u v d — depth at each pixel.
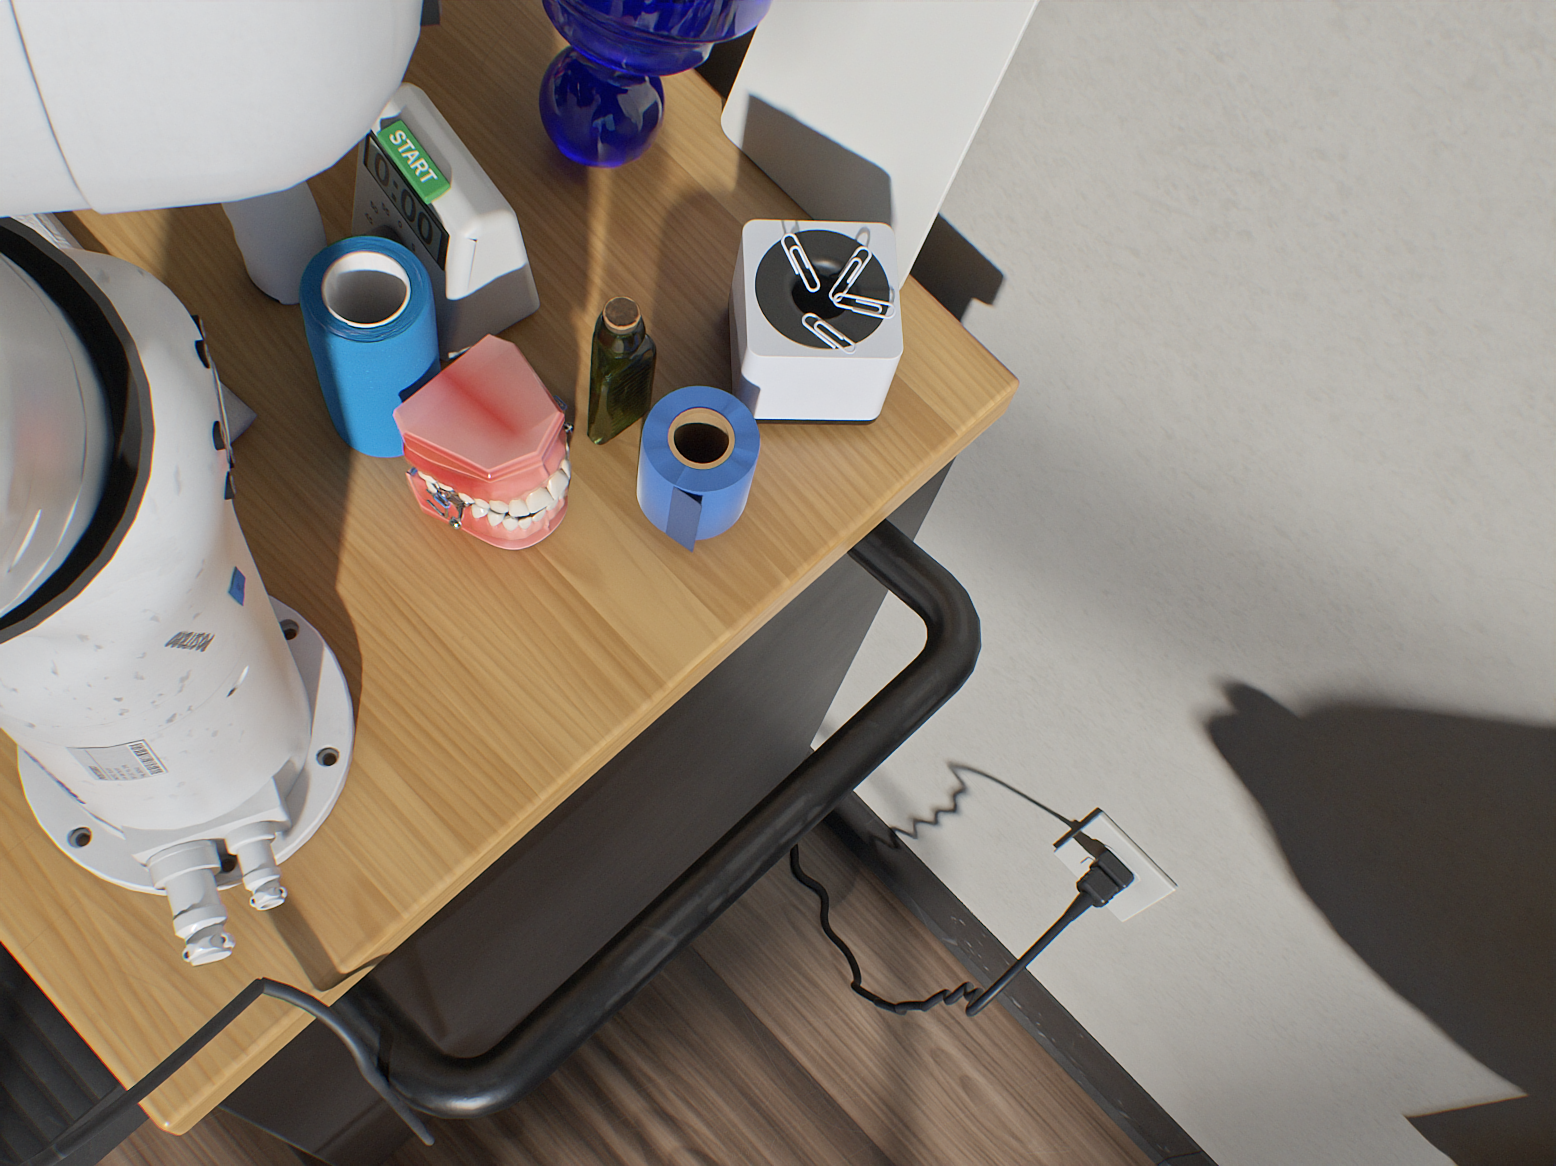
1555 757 0.784
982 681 1.198
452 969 0.933
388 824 0.703
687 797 1.101
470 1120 1.527
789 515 0.770
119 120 0.166
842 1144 1.559
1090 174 0.759
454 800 0.710
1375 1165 1.241
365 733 0.714
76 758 0.558
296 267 0.742
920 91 0.738
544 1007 0.754
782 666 0.991
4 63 0.158
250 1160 1.495
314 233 0.735
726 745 1.059
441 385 0.698
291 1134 0.948
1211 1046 1.326
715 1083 1.563
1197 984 1.267
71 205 0.184
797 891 1.630
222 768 0.612
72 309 0.360
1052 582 1.030
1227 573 0.885
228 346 0.764
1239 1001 1.230
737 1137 1.550
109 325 0.354
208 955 0.645
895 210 0.783
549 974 1.254
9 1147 1.465
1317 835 0.992
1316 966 1.103
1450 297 0.651
